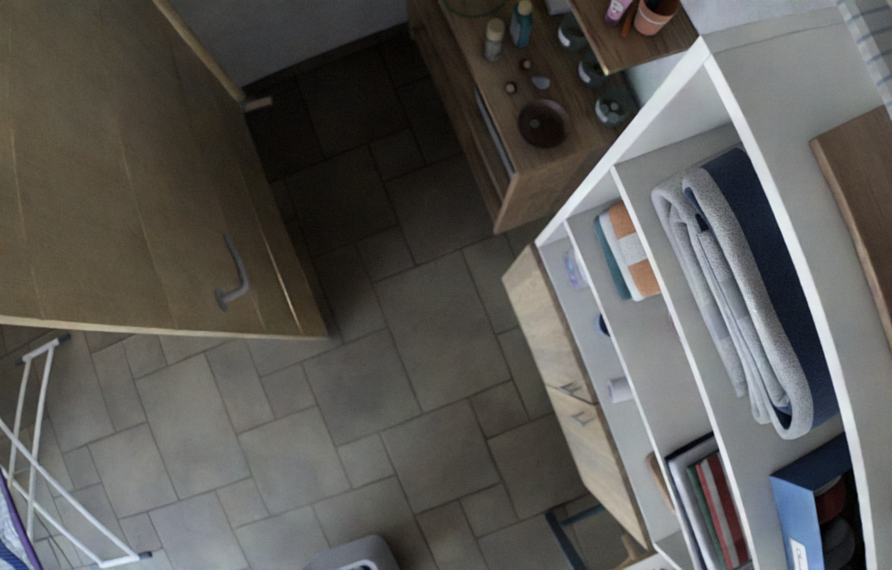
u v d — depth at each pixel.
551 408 2.242
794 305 0.608
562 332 1.433
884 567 0.392
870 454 0.403
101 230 0.790
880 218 0.406
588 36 1.086
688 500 1.000
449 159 2.325
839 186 0.408
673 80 0.509
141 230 0.943
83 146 0.806
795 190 0.421
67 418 2.212
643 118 0.606
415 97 2.347
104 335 2.248
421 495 2.207
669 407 1.058
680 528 1.366
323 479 2.208
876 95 0.431
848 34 0.437
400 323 2.266
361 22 2.174
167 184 1.156
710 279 0.678
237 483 2.202
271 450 2.216
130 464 2.200
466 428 2.232
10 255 0.527
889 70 0.318
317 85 2.350
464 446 2.226
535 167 1.465
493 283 2.282
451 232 2.298
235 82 2.212
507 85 1.460
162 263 0.985
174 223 1.118
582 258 1.082
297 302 1.956
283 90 2.347
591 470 1.815
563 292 1.417
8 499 1.407
